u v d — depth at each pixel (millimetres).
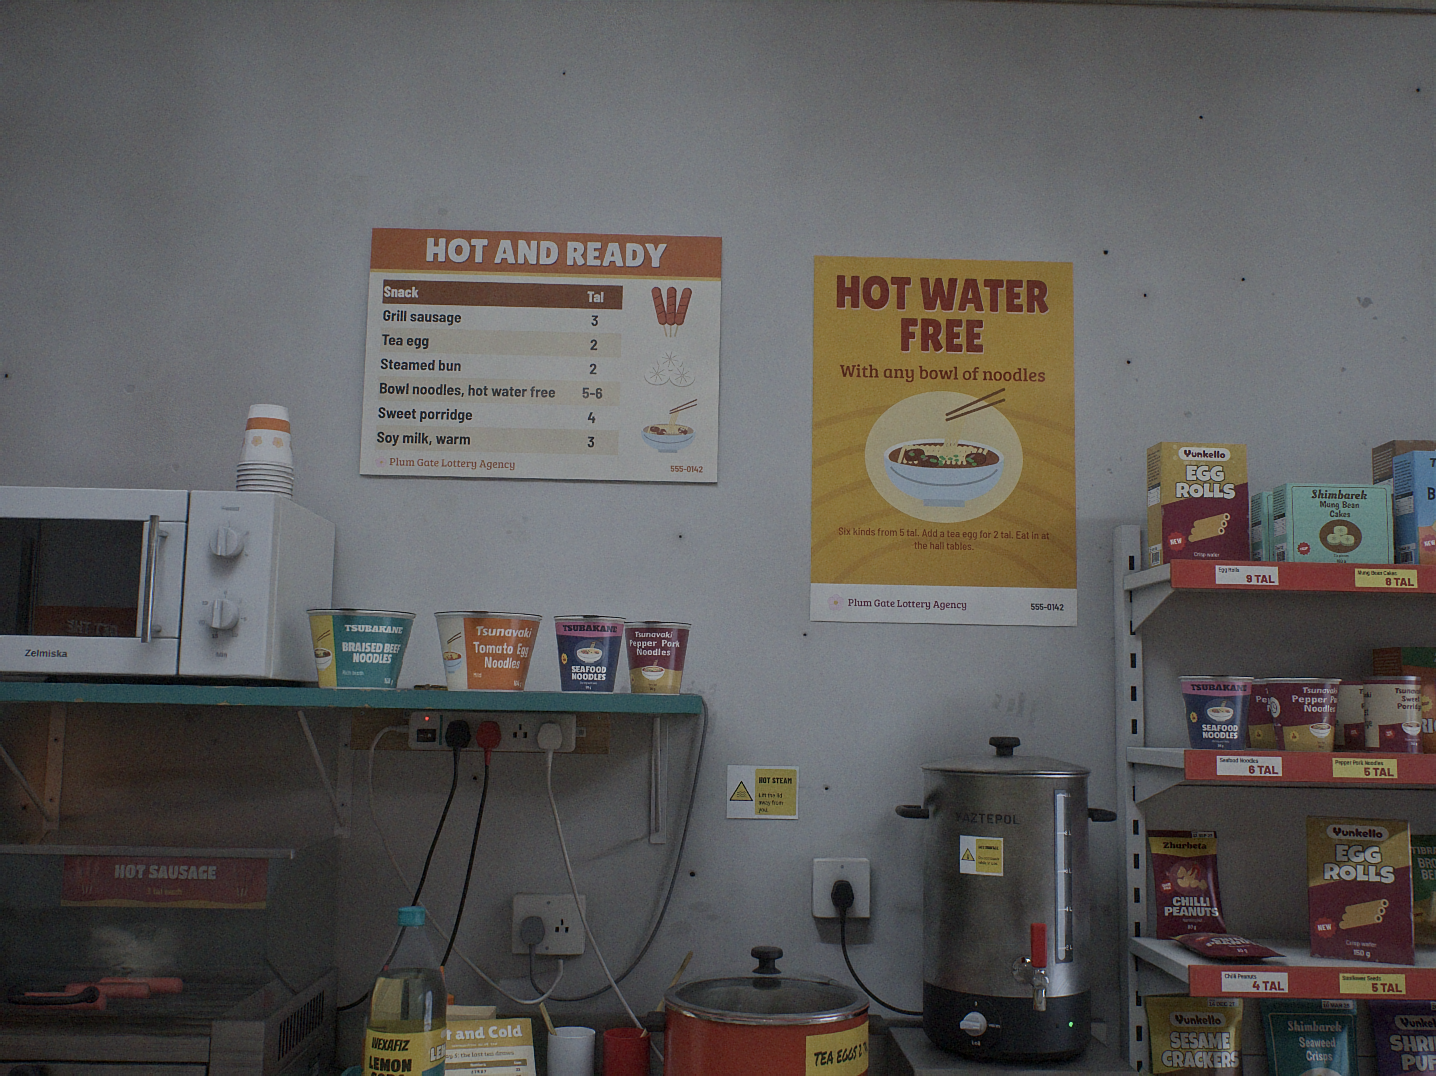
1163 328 2269
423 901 2134
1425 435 2259
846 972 2137
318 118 2276
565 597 2194
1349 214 2300
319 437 2214
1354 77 2329
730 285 2260
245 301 2237
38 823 2133
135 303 2233
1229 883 2125
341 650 1871
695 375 2234
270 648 1858
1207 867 2102
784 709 2182
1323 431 2255
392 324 2232
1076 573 2217
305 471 2207
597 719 2024
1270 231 2293
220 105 2275
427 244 2249
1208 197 2298
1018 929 1885
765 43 2310
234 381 2222
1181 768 1895
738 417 2235
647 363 2235
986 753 2181
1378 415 2261
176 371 2221
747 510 2217
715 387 2233
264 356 2228
